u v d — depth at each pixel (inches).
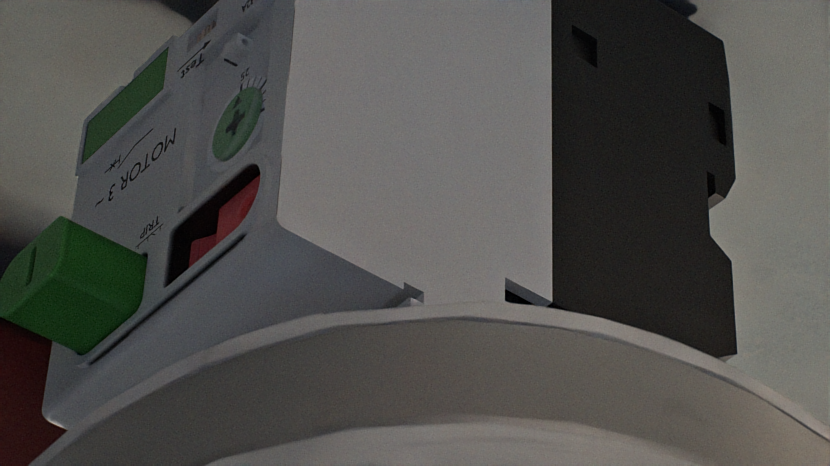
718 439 5.48
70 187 14.02
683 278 11.48
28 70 13.28
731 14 12.78
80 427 6.16
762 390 6.13
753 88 13.21
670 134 12.01
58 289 10.44
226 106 10.92
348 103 10.55
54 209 14.17
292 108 10.29
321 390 5.54
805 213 13.99
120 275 10.54
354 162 10.38
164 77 11.42
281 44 10.58
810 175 13.74
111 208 11.34
